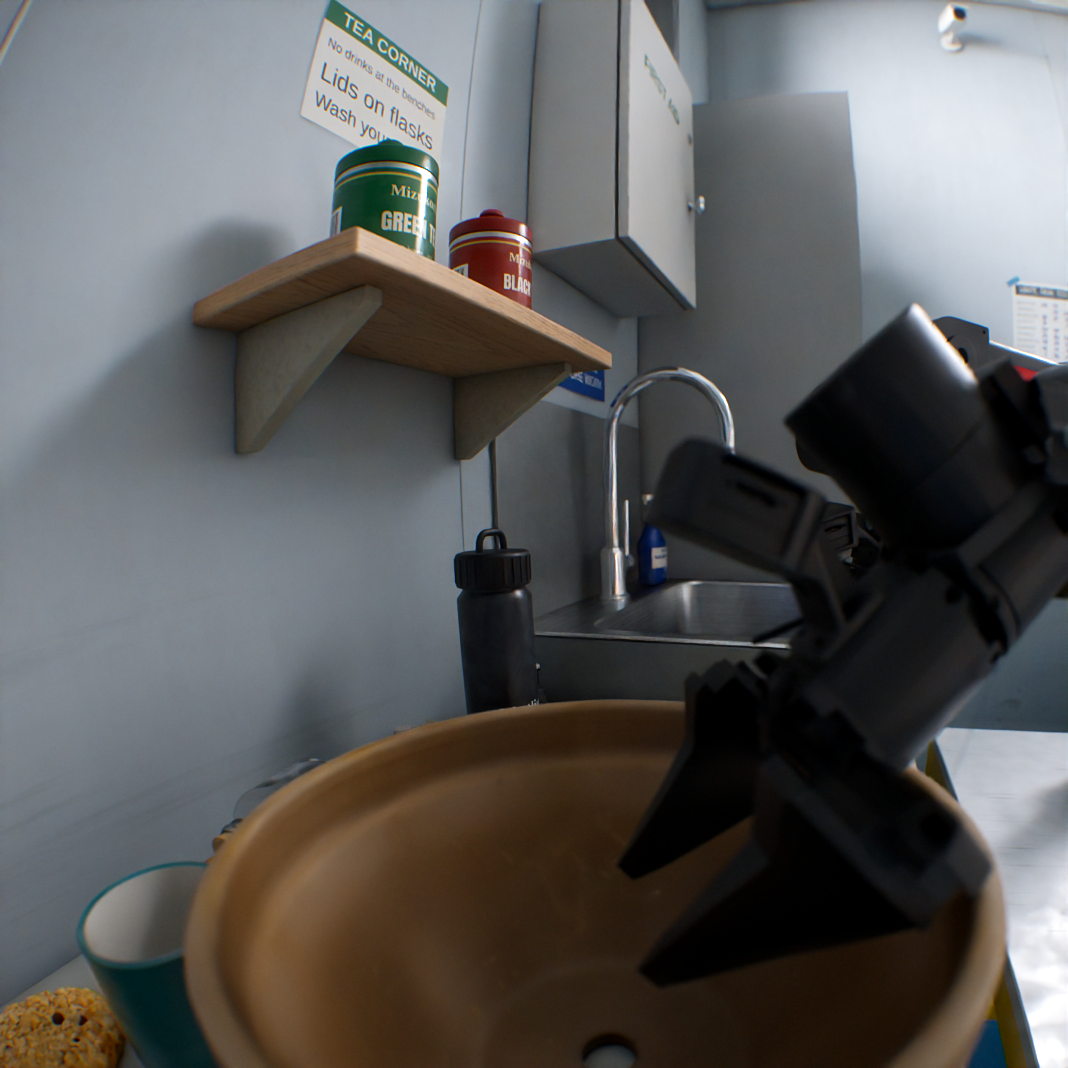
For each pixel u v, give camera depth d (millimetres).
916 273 1649
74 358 241
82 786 273
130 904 203
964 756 742
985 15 1312
